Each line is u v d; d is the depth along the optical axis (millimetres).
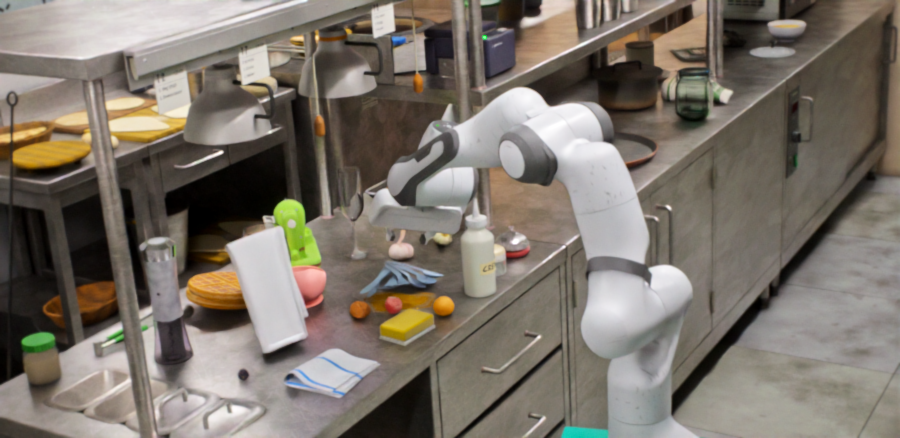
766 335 4423
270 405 2330
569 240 3038
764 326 4493
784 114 4447
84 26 2197
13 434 2356
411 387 2579
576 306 3095
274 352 2549
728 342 4390
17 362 4084
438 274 2862
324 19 2408
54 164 3857
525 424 2947
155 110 4464
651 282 2160
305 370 2405
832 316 4535
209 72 2469
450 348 2588
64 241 3897
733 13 5372
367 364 2453
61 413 2355
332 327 2646
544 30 3657
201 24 2145
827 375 4111
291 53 5135
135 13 2293
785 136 4483
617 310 2078
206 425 2243
